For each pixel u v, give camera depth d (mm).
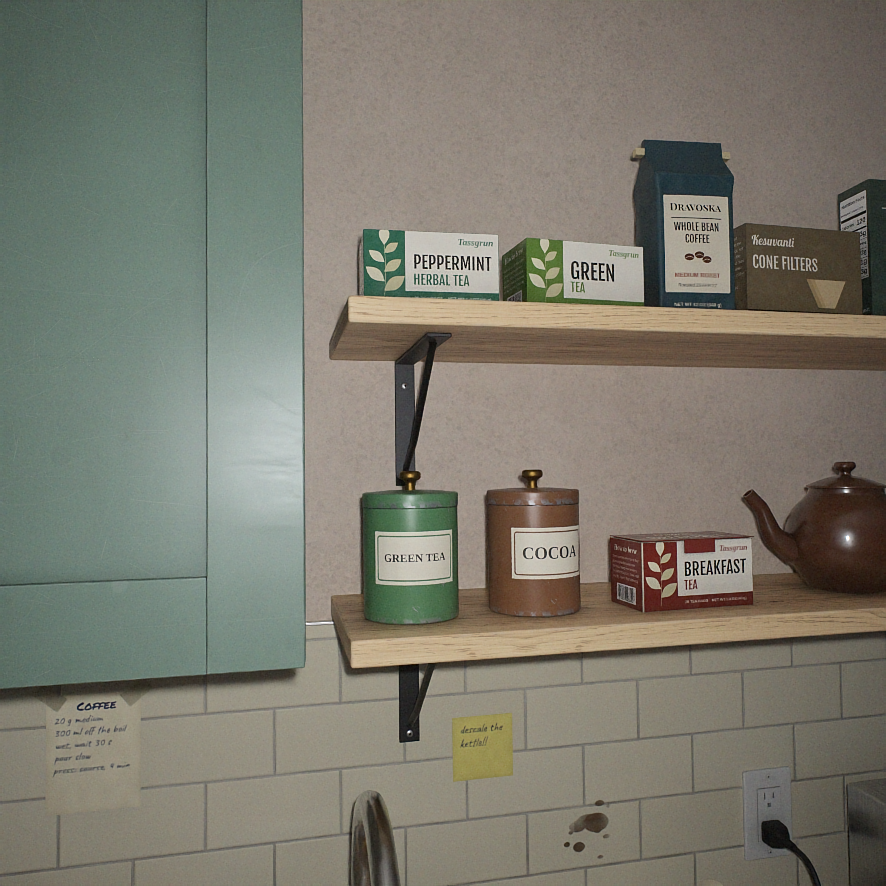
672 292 798
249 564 546
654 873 940
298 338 559
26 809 788
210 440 543
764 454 1007
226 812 831
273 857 840
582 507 947
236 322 550
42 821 790
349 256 894
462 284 709
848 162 1054
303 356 561
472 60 937
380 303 655
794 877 982
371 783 867
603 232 968
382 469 893
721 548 772
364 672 870
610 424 960
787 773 980
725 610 752
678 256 799
